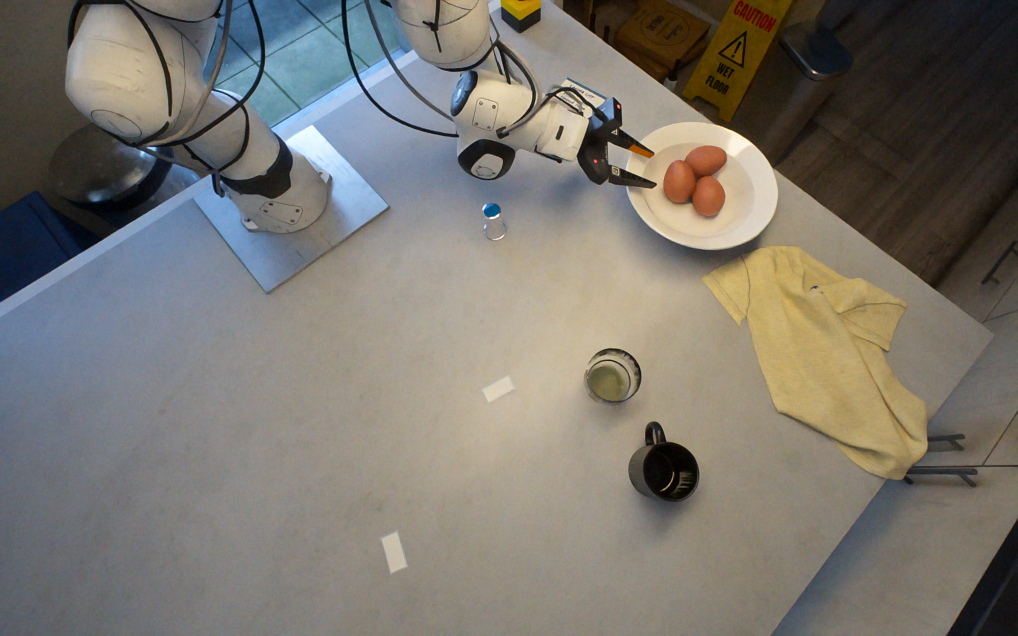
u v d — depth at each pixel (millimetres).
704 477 696
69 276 805
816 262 827
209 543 657
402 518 671
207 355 756
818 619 894
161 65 499
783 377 749
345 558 652
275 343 765
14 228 1303
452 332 774
